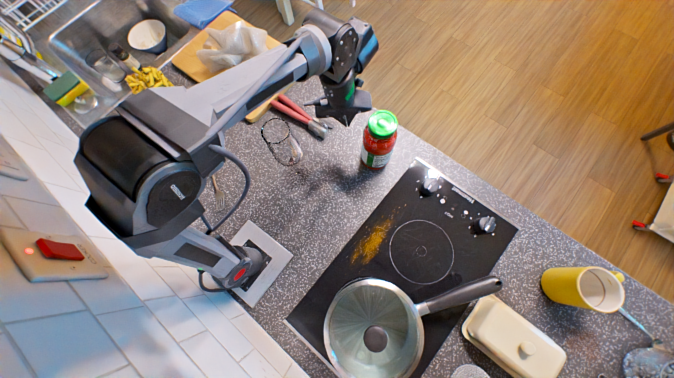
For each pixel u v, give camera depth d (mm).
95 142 195
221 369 357
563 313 520
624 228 1408
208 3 817
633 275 1339
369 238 580
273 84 260
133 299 348
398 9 1952
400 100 1722
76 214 416
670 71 1667
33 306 244
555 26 1822
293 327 536
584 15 1835
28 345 214
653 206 1432
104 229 437
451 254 559
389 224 586
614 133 1568
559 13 1853
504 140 1597
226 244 456
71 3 874
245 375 383
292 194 627
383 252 569
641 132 1560
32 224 330
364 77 1792
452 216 583
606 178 1492
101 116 722
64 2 844
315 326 534
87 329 264
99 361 245
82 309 279
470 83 1729
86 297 296
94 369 236
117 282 353
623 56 1720
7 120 512
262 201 626
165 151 196
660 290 1312
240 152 668
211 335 405
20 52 661
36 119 620
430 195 600
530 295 533
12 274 255
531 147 1573
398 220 587
